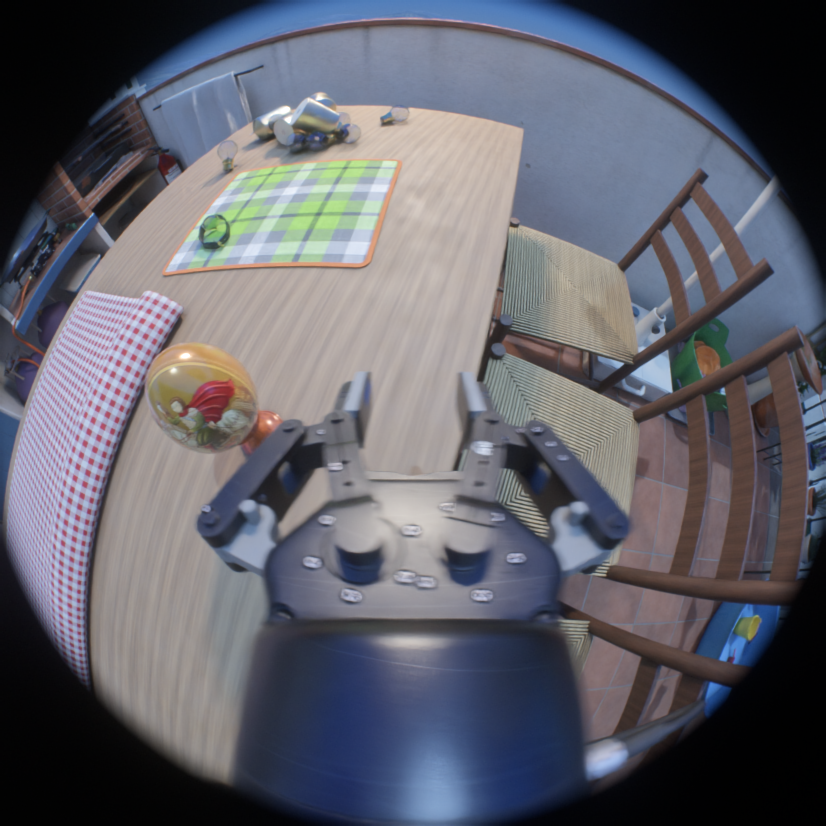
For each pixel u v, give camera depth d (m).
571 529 0.082
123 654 0.161
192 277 0.331
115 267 0.355
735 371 0.313
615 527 0.072
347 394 0.142
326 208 0.369
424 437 0.265
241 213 0.374
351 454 0.094
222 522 0.075
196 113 0.639
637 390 0.998
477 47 0.443
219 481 0.245
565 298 0.695
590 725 0.611
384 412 0.271
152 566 0.209
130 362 0.249
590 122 0.558
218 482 0.245
